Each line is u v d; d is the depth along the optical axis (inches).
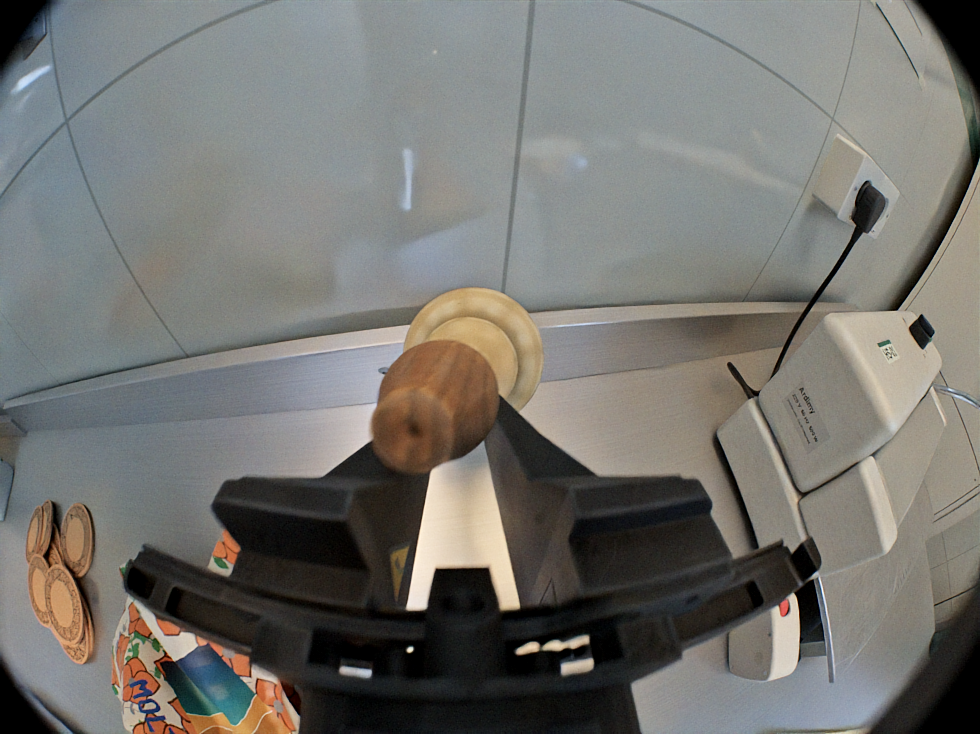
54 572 4.08
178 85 3.45
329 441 11.38
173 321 8.44
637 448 11.74
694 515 2.02
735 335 13.31
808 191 8.10
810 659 5.48
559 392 13.07
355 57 4.61
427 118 6.12
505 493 3.68
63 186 3.16
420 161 6.94
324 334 10.68
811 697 4.20
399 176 7.14
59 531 5.98
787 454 7.87
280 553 2.01
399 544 2.98
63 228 3.99
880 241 10.34
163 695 3.39
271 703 5.25
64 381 8.13
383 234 8.32
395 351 10.37
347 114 5.62
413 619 2.13
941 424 5.47
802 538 6.71
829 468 6.11
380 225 8.09
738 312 12.03
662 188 8.26
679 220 9.24
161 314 8.05
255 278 8.31
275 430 11.42
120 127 3.30
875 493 4.35
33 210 2.73
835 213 7.31
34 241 3.38
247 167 5.81
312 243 8.00
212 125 4.64
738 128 6.47
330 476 2.75
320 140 5.92
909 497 4.02
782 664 4.28
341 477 2.75
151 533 8.00
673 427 12.28
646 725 5.64
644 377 13.68
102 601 5.27
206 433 10.97
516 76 5.57
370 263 8.95
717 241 10.08
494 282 10.35
